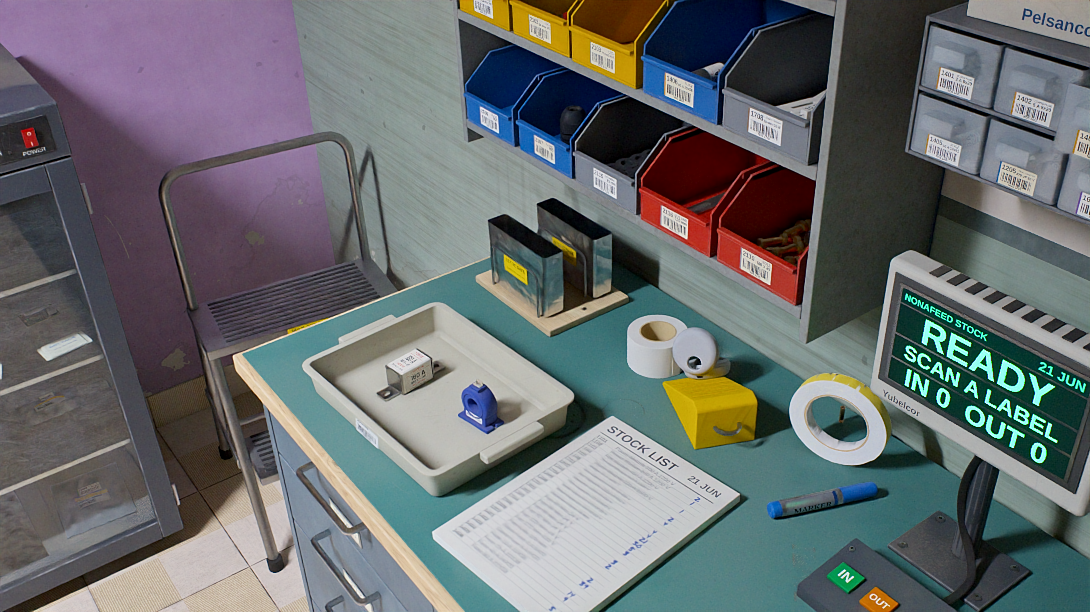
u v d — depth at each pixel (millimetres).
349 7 2279
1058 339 952
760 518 1262
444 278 1734
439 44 2017
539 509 1270
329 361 1491
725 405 1340
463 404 1419
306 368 1457
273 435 1656
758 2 1287
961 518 1162
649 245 1693
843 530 1241
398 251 2526
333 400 1441
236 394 2897
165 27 2377
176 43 2406
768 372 1496
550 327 1586
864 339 1379
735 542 1232
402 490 1323
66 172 1924
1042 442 998
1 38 2193
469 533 1242
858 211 1118
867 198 1118
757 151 1125
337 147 2609
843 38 984
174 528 2402
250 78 2544
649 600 1165
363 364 1530
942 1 1048
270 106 2605
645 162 1313
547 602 1152
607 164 1435
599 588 1166
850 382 1276
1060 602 1143
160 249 2596
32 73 2256
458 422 1423
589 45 1295
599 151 1425
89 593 2333
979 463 1115
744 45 1132
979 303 1007
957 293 1023
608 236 1596
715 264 1248
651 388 1475
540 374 1427
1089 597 1147
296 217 2780
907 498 1281
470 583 1194
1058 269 1115
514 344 1574
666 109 1222
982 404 1040
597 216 1785
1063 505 1008
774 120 1086
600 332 1592
